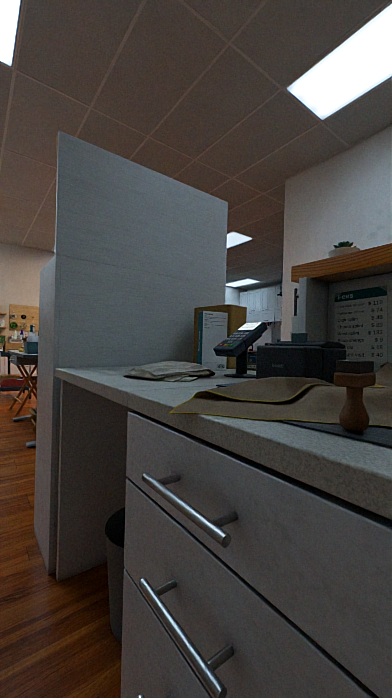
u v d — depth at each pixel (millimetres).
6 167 3733
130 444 525
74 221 1082
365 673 210
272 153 3329
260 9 1919
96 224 1130
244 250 6663
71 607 924
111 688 709
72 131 3070
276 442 276
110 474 1124
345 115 2770
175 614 402
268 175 3760
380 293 785
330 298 896
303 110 2725
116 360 1188
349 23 1992
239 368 872
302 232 3635
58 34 2110
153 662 447
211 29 2048
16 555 1144
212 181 3928
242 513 307
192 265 1404
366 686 209
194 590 369
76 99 2666
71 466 1039
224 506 329
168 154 3398
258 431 302
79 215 1092
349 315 849
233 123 2904
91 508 1083
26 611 906
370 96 2557
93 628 858
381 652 202
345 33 2055
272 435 289
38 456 1241
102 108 2761
